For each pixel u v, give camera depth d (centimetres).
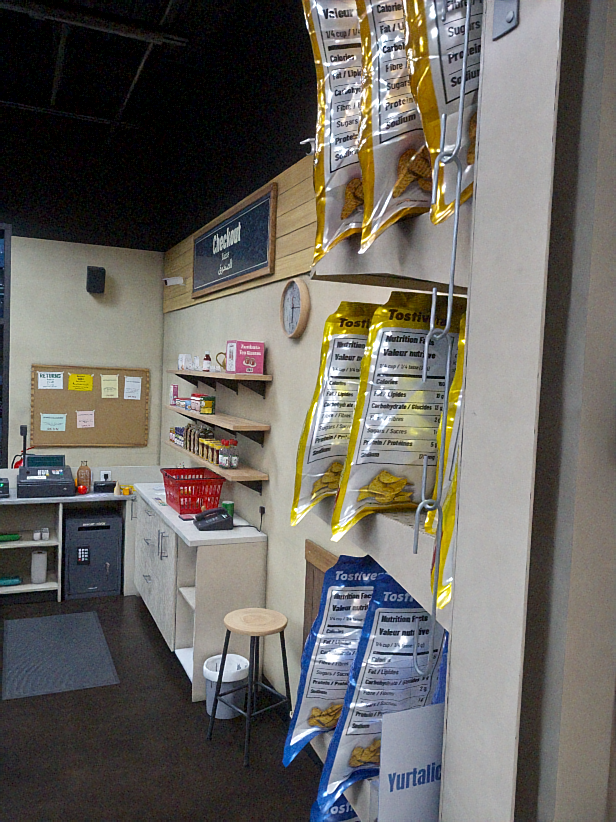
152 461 650.7
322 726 77.2
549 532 42.6
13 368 595.8
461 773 45.2
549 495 42.7
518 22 41.1
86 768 304.8
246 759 310.3
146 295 637.2
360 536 70.4
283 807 283.3
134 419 639.8
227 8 452.4
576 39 41.1
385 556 65.7
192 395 461.0
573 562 41.0
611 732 44.0
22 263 592.6
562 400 41.8
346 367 75.7
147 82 567.6
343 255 74.9
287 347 356.5
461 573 45.5
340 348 75.7
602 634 42.5
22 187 588.3
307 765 314.1
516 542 40.6
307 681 77.4
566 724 41.8
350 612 77.7
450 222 56.7
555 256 42.5
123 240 625.3
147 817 273.6
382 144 59.4
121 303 628.6
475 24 48.2
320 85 69.9
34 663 406.3
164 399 638.5
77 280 611.8
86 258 613.5
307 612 326.0
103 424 628.8
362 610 77.9
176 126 607.1
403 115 58.6
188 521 405.6
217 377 397.6
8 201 584.7
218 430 472.1
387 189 60.9
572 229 41.2
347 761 68.8
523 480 40.1
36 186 592.7
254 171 409.1
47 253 600.2
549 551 42.6
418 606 70.8
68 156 601.4
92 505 561.3
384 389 66.8
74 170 604.2
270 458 377.4
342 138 68.7
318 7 67.7
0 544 497.8
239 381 380.5
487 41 43.8
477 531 44.0
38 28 482.5
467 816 44.6
